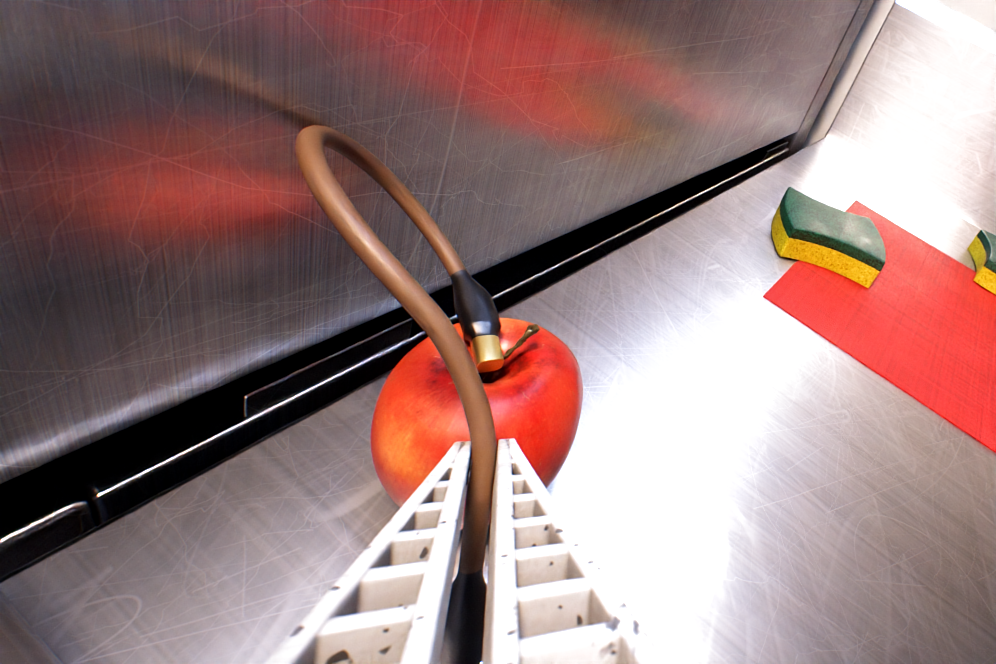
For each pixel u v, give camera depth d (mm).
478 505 134
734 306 350
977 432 346
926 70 654
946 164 677
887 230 551
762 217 465
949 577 252
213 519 163
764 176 537
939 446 322
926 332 420
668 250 370
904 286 467
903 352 385
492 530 106
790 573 223
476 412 134
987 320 480
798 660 198
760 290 376
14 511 156
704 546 217
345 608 71
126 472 173
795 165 595
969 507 293
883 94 682
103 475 170
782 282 393
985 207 674
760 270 397
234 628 147
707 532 222
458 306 185
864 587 231
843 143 717
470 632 134
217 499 167
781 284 391
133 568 148
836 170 636
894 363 369
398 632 68
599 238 369
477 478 134
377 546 85
